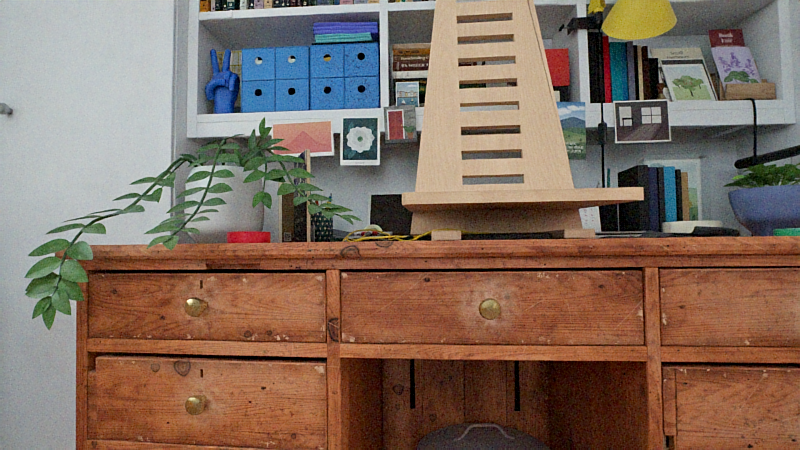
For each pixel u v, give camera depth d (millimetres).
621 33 1133
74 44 1245
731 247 620
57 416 1206
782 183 885
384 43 1293
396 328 691
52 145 1234
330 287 704
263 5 1330
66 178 1231
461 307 681
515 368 1204
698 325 641
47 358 1212
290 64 1313
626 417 716
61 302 656
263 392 711
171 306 735
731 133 1422
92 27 1247
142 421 733
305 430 701
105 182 1231
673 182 1096
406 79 1328
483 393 1214
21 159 1232
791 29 1226
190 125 1318
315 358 1203
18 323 1215
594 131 1465
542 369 1198
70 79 1241
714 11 1305
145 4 1250
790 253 616
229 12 1325
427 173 1007
